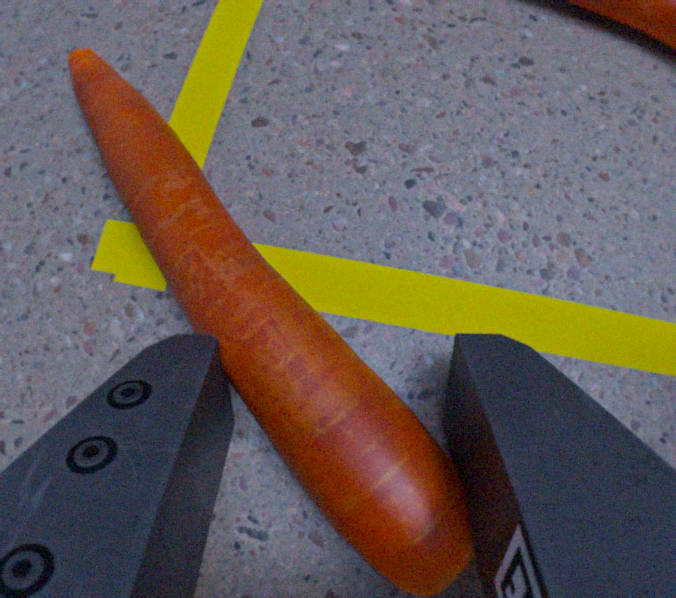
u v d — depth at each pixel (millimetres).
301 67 140
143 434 74
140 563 54
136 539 57
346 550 108
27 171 132
